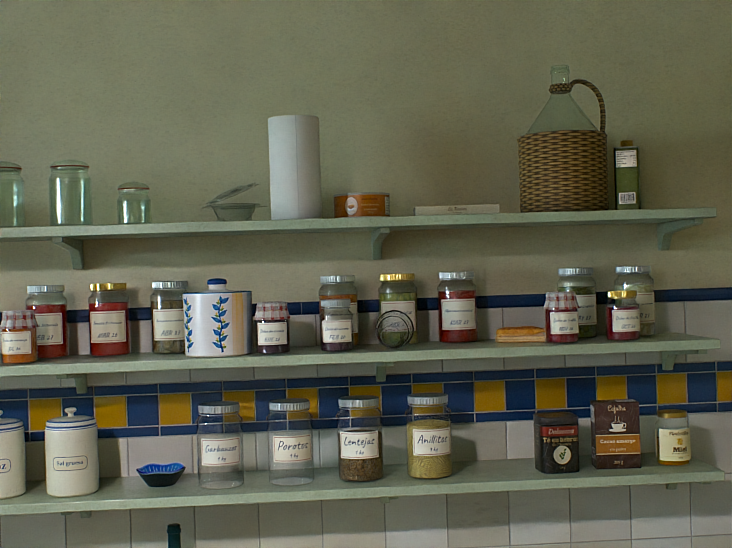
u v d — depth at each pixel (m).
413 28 2.575
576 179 2.359
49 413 2.505
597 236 2.609
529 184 2.410
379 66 2.569
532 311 2.590
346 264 2.564
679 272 2.624
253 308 2.532
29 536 2.502
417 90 2.576
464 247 2.585
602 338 2.487
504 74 2.592
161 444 2.524
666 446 2.423
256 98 2.547
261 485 2.361
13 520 2.499
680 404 2.619
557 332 2.361
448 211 2.400
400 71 2.573
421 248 2.577
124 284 2.437
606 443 2.419
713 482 2.624
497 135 2.590
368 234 2.568
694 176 2.627
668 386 2.615
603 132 2.401
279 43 2.551
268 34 2.549
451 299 2.463
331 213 2.561
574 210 2.363
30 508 2.246
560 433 2.384
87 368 2.254
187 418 2.529
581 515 2.600
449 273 2.473
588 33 2.607
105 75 2.521
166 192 2.532
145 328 2.521
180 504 2.269
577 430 2.395
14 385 2.499
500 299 2.576
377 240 2.479
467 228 2.585
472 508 2.580
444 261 2.581
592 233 2.608
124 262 2.525
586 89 2.607
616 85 2.612
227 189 2.542
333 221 2.293
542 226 2.599
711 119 2.630
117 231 2.259
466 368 2.578
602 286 2.610
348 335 2.330
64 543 2.508
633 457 2.418
